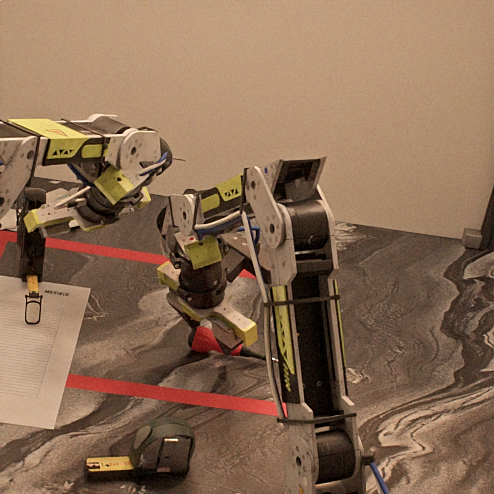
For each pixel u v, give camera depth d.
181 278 1.581
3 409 1.492
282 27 1.935
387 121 2.014
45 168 2.075
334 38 1.942
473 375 1.733
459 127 2.016
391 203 2.093
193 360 1.655
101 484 1.397
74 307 1.727
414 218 2.107
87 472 1.395
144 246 1.923
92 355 1.628
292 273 1.251
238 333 1.565
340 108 2.004
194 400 1.572
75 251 1.874
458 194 2.080
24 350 1.612
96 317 1.714
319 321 1.307
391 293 1.912
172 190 2.091
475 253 2.086
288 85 1.985
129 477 1.416
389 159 2.050
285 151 2.047
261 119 2.018
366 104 1.999
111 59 1.970
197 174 2.073
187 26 1.938
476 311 1.903
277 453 1.500
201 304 1.578
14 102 2.013
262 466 1.473
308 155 2.050
